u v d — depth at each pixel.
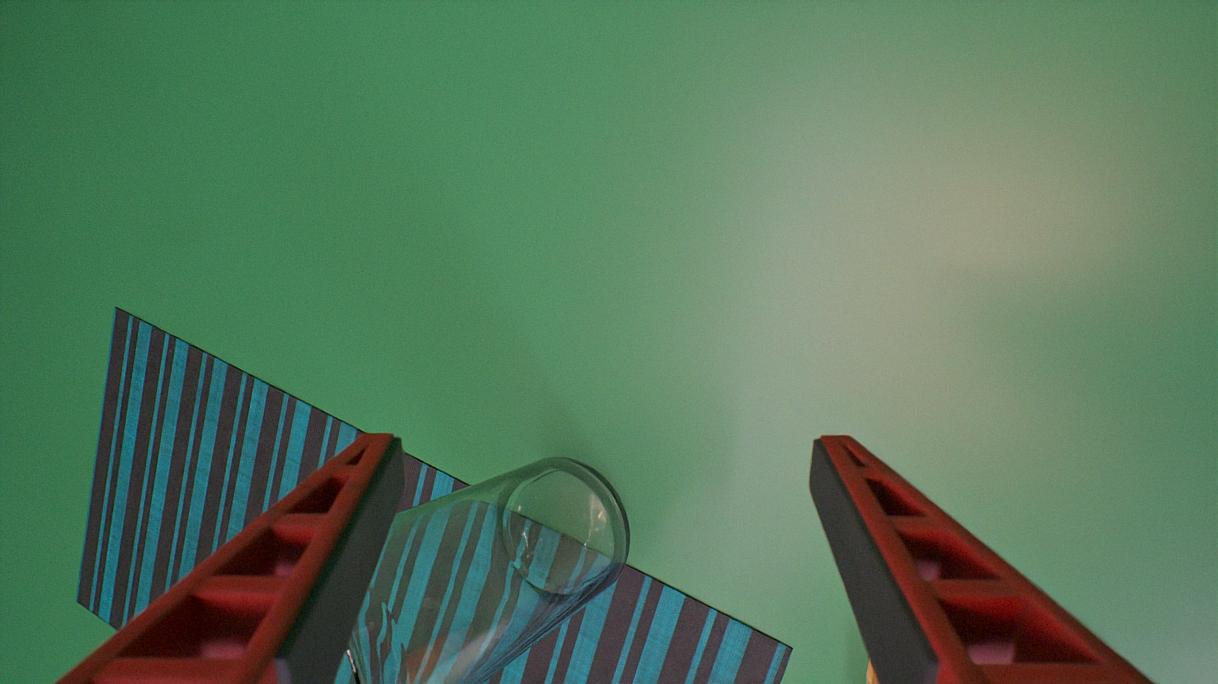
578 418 0.405
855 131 0.338
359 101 0.439
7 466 0.605
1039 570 0.327
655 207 0.377
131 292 0.529
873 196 0.338
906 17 0.325
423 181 0.428
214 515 0.518
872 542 0.099
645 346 0.386
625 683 0.409
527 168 0.402
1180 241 0.296
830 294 0.349
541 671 0.429
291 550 0.102
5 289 0.583
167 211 0.508
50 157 0.548
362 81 0.437
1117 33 0.297
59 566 0.593
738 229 0.362
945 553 0.101
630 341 0.389
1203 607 0.306
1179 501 0.305
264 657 0.079
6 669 0.635
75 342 0.558
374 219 0.443
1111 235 0.305
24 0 0.541
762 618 0.377
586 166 0.389
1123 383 0.308
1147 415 0.306
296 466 0.484
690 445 0.383
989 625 0.089
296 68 0.454
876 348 0.344
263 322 0.485
